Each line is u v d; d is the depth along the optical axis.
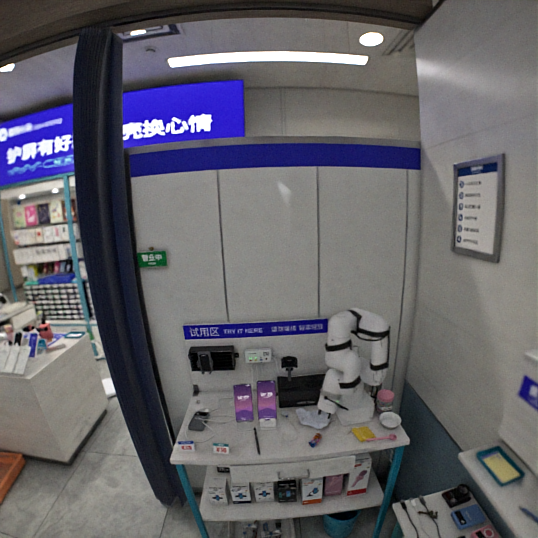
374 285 1.238
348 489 1.089
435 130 0.979
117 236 1.004
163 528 1.222
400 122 3.107
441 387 1.040
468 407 0.859
